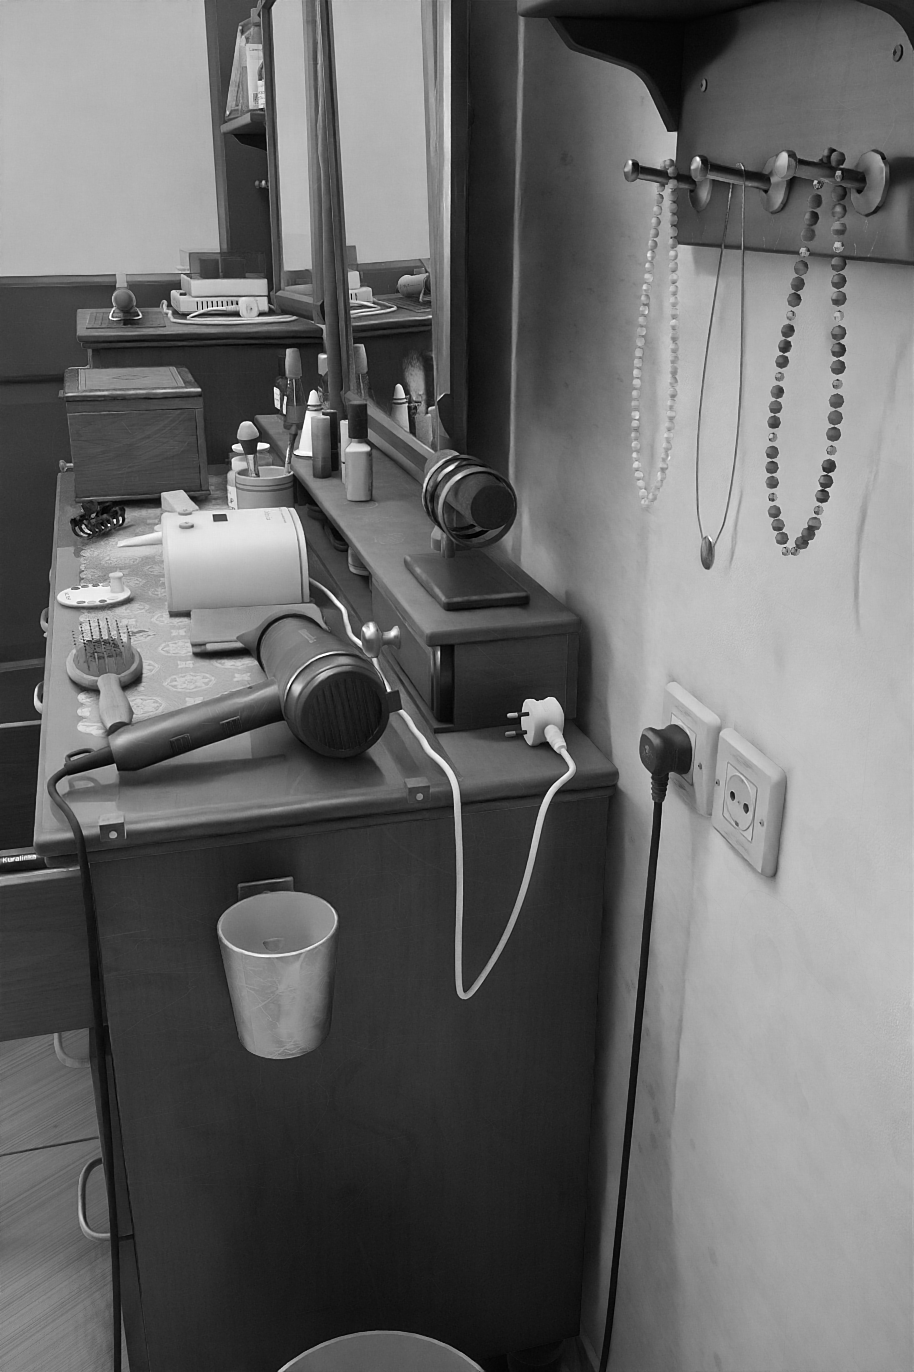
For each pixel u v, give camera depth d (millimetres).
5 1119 1717
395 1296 1176
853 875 731
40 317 2445
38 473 2547
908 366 635
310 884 990
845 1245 781
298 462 1667
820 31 653
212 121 2462
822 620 736
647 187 905
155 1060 1009
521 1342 1246
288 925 956
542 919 1066
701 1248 999
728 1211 943
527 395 1201
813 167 609
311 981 892
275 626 1124
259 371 2109
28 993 978
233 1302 1124
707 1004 943
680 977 986
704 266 833
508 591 1091
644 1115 1090
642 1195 1114
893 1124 716
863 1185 754
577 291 1053
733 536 831
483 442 1354
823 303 703
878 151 615
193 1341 1127
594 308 1021
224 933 915
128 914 956
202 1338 1129
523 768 1006
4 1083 1786
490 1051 1102
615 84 940
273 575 1362
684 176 786
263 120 1966
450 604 1073
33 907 953
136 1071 1008
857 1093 750
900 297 636
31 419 2506
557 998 1101
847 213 646
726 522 839
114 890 945
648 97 889
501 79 1184
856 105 629
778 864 816
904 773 672
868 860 714
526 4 758
